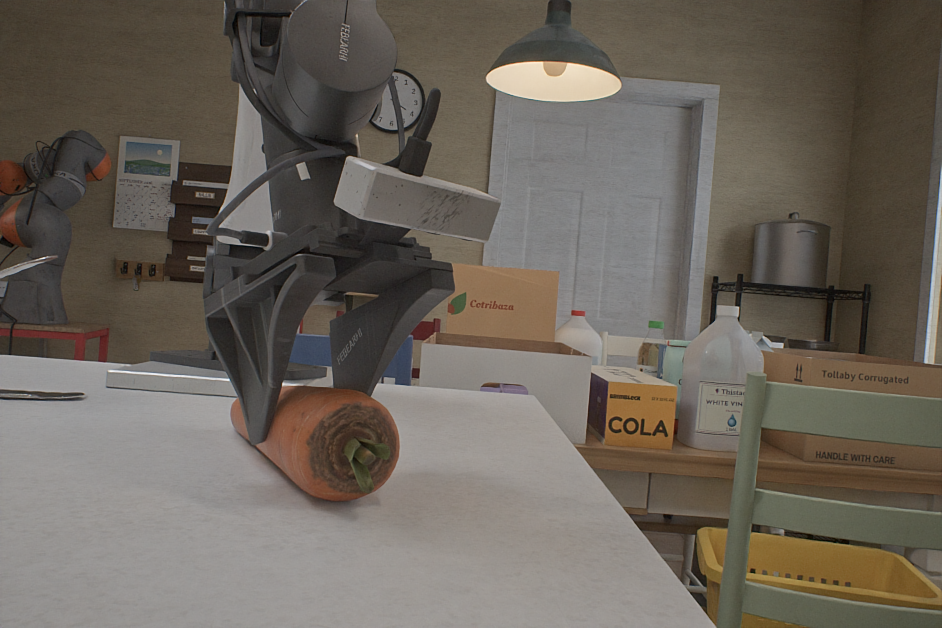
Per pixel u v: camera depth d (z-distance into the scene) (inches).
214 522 13.94
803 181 141.08
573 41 69.61
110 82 139.88
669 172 145.71
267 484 16.88
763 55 140.73
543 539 14.49
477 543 13.94
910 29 123.89
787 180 141.05
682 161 145.70
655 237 146.20
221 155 140.20
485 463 20.88
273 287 15.62
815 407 40.18
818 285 128.13
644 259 146.02
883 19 132.73
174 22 139.83
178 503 14.94
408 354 51.34
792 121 140.92
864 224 133.67
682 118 145.60
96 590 10.57
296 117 16.03
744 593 43.00
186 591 10.78
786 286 126.47
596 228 145.76
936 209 112.00
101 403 25.53
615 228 145.90
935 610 40.98
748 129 140.88
